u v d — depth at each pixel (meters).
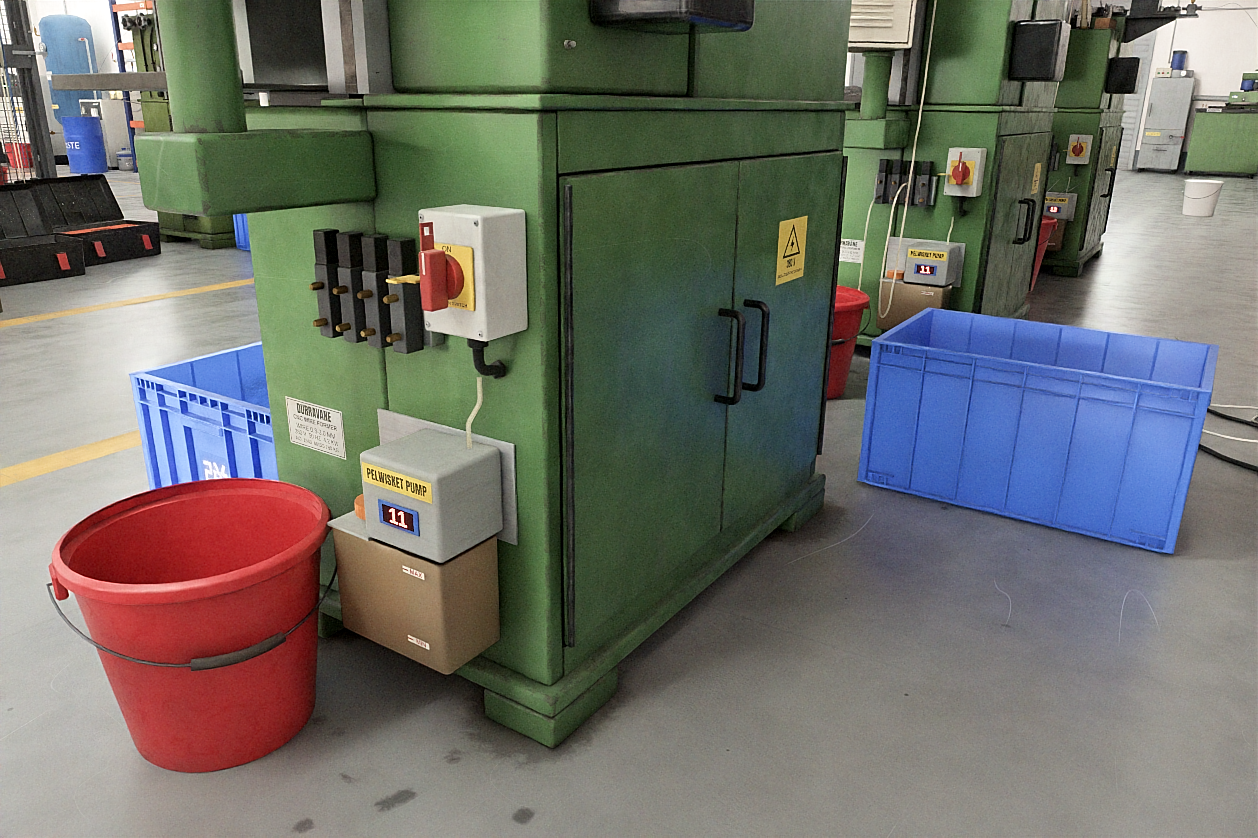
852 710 1.225
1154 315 3.611
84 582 0.976
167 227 5.153
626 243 1.067
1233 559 1.646
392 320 1.045
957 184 2.570
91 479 1.939
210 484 1.247
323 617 1.361
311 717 1.199
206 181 0.890
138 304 3.603
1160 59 12.063
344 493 1.271
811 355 1.637
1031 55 2.527
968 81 2.572
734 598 1.502
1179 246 5.479
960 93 2.593
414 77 1.032
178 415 1.551
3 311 3.466
